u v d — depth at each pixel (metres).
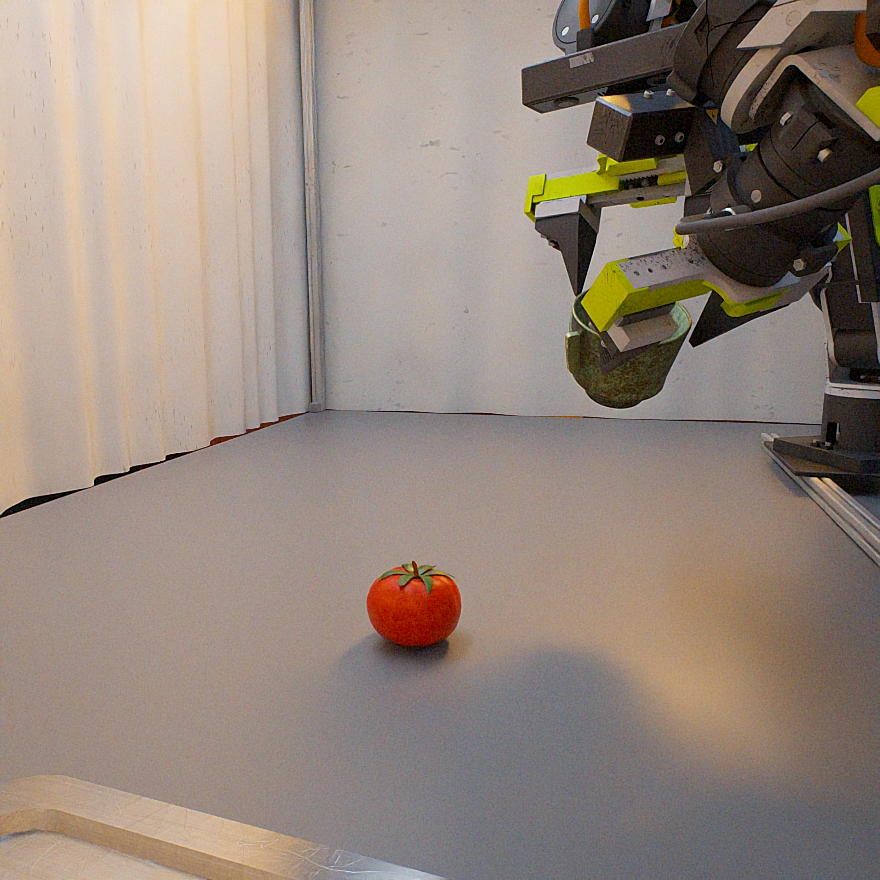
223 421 1.192
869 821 0.300
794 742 0.355
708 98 0.403
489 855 0.282
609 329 0.425
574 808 0.309
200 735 0.362
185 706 0.388
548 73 0.521
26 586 0.556
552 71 0.519
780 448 0.914
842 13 0.328
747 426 1.275
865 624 0.485
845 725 0.369
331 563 0.604
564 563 0.602
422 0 1.336
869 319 0.803
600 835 0.293
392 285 1.434
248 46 1.227
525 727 0.368
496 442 1.134
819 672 0.422
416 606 0.434
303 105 1.380
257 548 0.642
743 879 0.270
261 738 0.359
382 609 0.438
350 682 0.413
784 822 0.300
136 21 0.923
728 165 0.406
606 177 0.574
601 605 0.517
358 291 1.447
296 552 0.631
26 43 0.767
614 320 0.404
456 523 0.713
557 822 0.300
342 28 1.374
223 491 0.840
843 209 0.372
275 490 0.843
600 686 0.407
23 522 0.722
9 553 0.631
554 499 0.800
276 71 1.328
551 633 0.473
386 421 1.344
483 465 0.971
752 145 0.513
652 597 0.531
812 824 0.299
